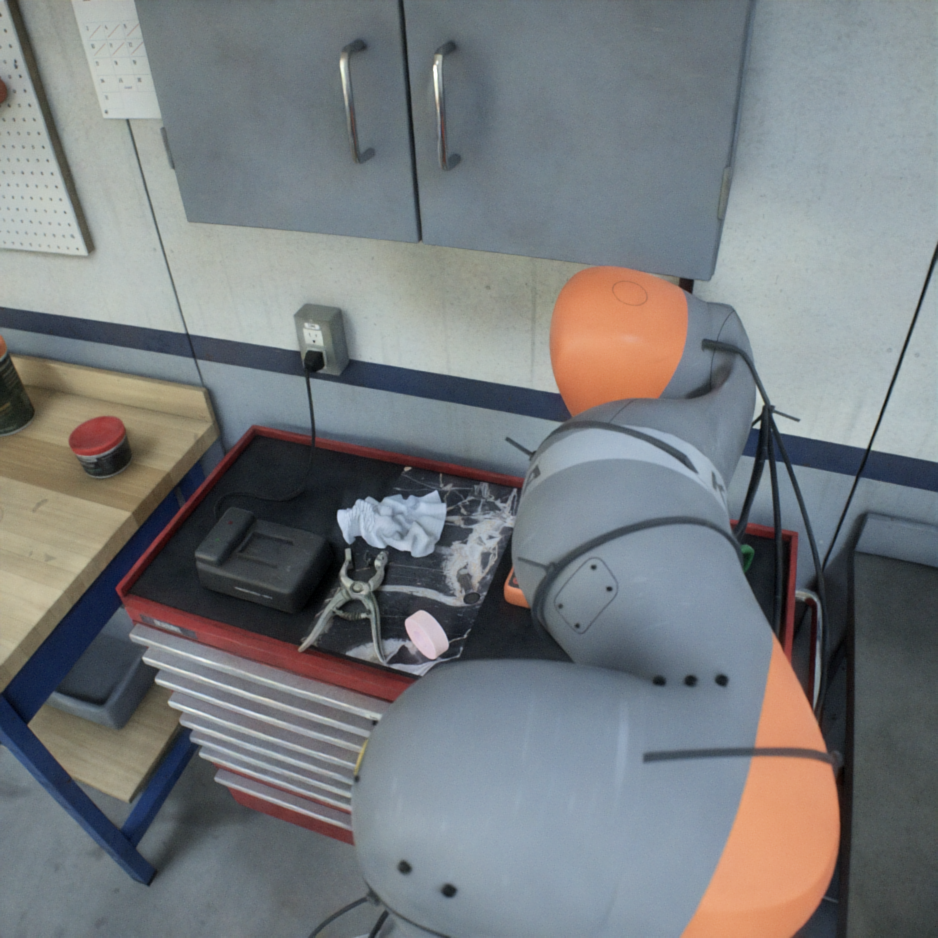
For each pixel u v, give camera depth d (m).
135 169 1.269
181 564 1.284
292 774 1.386
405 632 1.169
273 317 1.391
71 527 1.374
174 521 1.340
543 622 0.466
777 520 0.547
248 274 1.344
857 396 1.119
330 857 1.774
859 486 1.220
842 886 0.885
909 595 1.198
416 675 1.112
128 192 1.306
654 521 0.416
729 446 0.520
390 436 1.492
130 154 1.251
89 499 1.430
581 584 0.425
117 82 1.162
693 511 0.428
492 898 0.292
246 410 1.578
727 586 0.397
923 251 0.951
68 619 1.415
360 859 0.337
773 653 0.375
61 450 1.546
